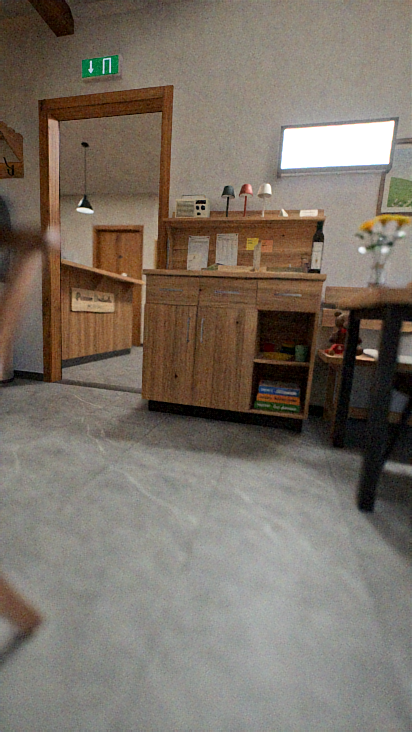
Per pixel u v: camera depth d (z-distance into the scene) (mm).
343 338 1764
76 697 510
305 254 1995
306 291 1635
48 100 2277
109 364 3650
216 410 1914
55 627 620
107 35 2132
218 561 812
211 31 1977
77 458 1321
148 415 1929
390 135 1763
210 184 2103
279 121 1954
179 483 1175
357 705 523
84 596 690
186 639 612
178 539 883
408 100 1784
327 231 1973
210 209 2125
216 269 2003
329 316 1954
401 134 1813
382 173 1846
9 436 1499
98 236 5708
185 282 1781
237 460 1395
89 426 1689
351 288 1903
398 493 1201
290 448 1562
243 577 767
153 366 1898
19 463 1250
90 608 663
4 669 543
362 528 980
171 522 953
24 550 809
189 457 1395
